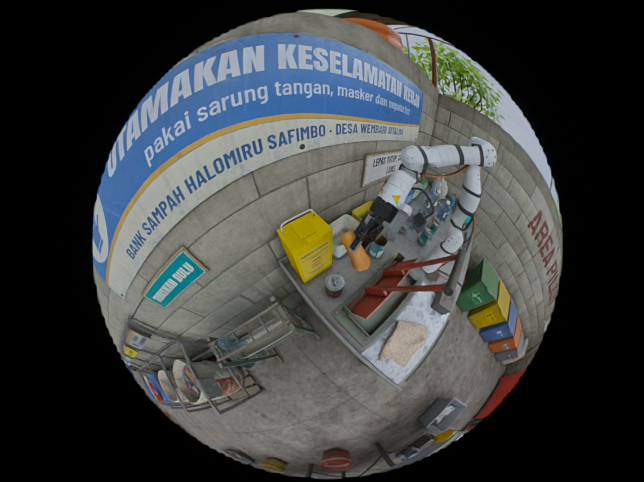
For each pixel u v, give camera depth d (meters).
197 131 0.139
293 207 0.556
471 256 1.175
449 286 0.210
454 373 0.597
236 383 0.591
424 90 0.362
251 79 0.117
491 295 0.635
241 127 0.219
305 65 0.142
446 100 0.415
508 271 0.590
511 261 0.536
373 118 0.435
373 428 0.380
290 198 0.516
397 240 0.821
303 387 0.818
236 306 0.689
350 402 0.692
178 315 0.359
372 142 0.559
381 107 0.396
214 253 0.412
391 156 0.717
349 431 0.391
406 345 0.438
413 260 0.559
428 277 0.663
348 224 0.822
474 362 0.541
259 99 0.184
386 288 0.438
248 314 0.842
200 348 0.631
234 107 0.161
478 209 0.875
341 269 0.719
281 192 0.471
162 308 0.261
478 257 1.067
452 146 0.217
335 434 0.366
